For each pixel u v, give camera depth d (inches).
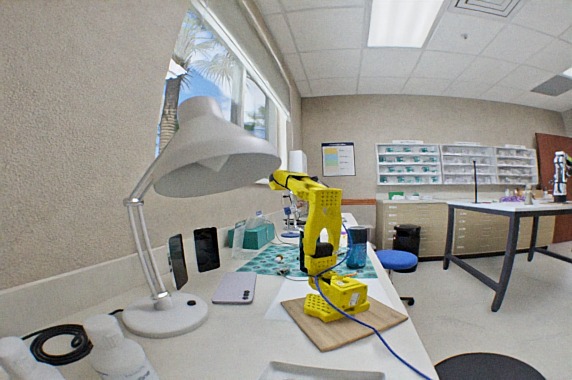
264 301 15.03
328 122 112.38
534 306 34.62
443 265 77.16
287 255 27.70
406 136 104.39
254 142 7.33
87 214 12.65
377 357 7.98
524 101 80.75
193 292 15.99
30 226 8.23
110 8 9.57
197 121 7.86
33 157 8.38
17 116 6.71
